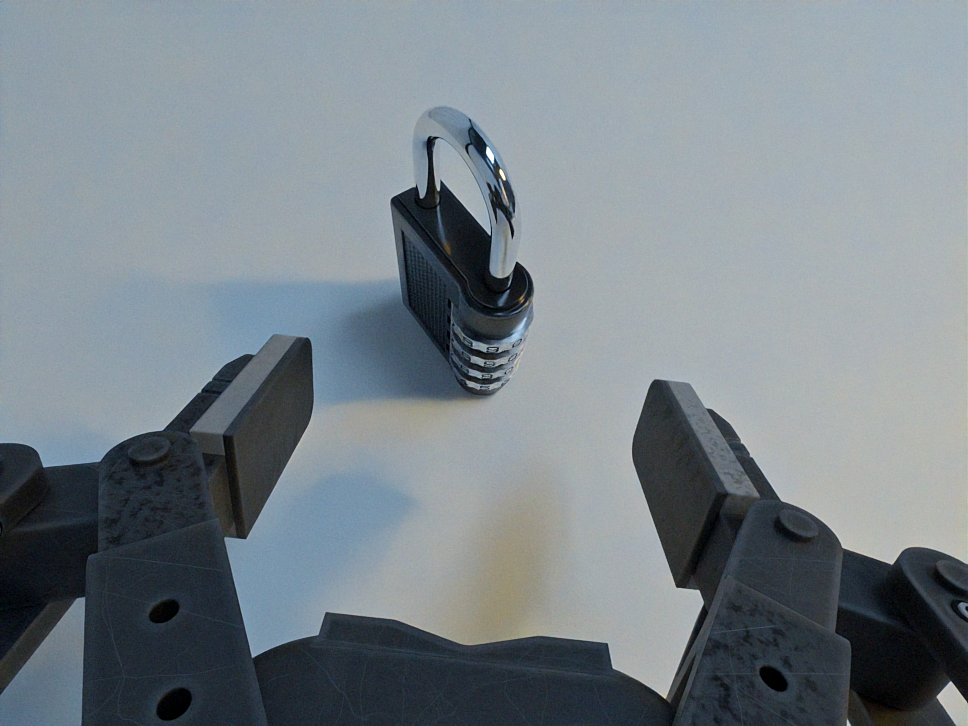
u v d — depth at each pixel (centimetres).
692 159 22.2
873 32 26.7
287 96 22.3
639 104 23.4
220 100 22.0
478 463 16.1
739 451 9.7
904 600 6.8
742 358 18.2
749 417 17.3
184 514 6.4
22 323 17.2
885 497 16.4
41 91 21.6
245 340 17.4
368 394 16.9
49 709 12.9
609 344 18.2
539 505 15.7
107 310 17.6
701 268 19.8
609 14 26.1
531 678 5.2
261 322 17.7
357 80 23.0
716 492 8.1
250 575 14.4
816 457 16.8
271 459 9.7
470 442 16.4
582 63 24.4
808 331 18.9
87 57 22.6
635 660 14.1
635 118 23.0
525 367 17.6
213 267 18.5
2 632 6.8
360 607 14.3
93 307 17.6
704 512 8.4
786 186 21.8
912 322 19.3
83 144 20.6
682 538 9.1
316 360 17.3
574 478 16.1
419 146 11.5
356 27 24.5
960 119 24.3
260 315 17.8
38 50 22.6
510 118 22.6
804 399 17.7
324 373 17.1
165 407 16.3
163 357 17.0
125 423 16.0
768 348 18.5
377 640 5.5
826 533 7.4
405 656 5.3
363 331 17.8
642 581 15.0
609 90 23.7
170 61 22.8
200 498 6.7
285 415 10.2
